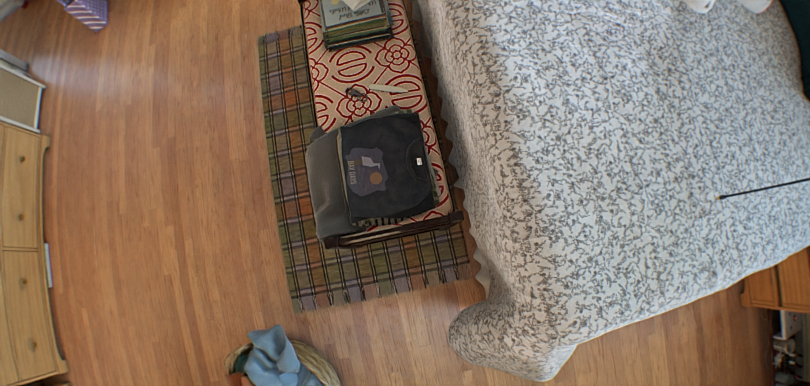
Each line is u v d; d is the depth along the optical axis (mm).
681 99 848
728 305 1547
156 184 1648
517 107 843
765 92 855
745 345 1515
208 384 1522
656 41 868
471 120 964
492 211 972
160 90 1716
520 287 866
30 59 1789
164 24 1775
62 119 1711
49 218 1630
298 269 1585
